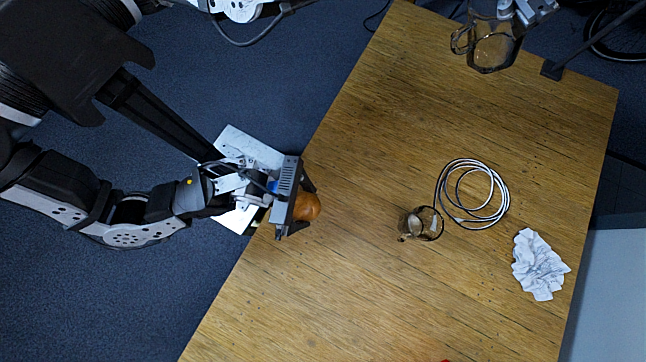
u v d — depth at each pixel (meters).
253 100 1.593
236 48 1.699
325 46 1.721
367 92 0.726
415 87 0.734
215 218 0.923
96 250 1.325
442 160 0.674
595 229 0.672
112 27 0.307
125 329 1.229
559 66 0.728
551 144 0.694
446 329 0.563
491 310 0.576
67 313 1.242
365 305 0.572
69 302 1.255
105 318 1.240
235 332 0.551
